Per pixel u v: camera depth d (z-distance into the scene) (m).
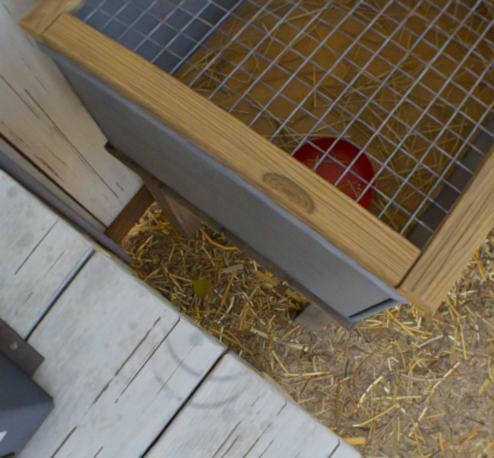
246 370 0.388
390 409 1.213
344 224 0.400
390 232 0.398
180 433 0.383
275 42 0.745
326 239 0.424
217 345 0.394
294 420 0.381
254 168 0.409
